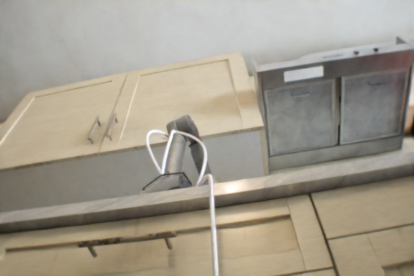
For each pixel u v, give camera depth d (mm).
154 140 1278
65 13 2028
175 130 1058
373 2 2015
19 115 1689
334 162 1497
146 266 551
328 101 1340
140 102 1559
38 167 1332
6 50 2147
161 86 1651
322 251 505
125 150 1279
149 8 2031
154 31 2114
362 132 1433
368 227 521
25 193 1412
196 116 1374
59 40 2125
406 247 478
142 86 1692
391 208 540
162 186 783
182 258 552
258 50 2197
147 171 1351
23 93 2331
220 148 1294
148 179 1375
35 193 1412
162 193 635
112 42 2147
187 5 2026
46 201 1439
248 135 1263
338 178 591
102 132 1393
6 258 612
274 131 1417
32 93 1892
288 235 550
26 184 1383
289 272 488
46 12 2019
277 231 561
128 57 2208
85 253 594
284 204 594
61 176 1360
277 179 610
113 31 2106
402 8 2032
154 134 1310
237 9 2045
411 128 1535
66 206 652
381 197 563
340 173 592
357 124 1404
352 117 1384
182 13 2054
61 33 2100
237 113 1338
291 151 1475
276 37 2148
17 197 1425
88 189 1402
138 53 2194
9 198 1429
